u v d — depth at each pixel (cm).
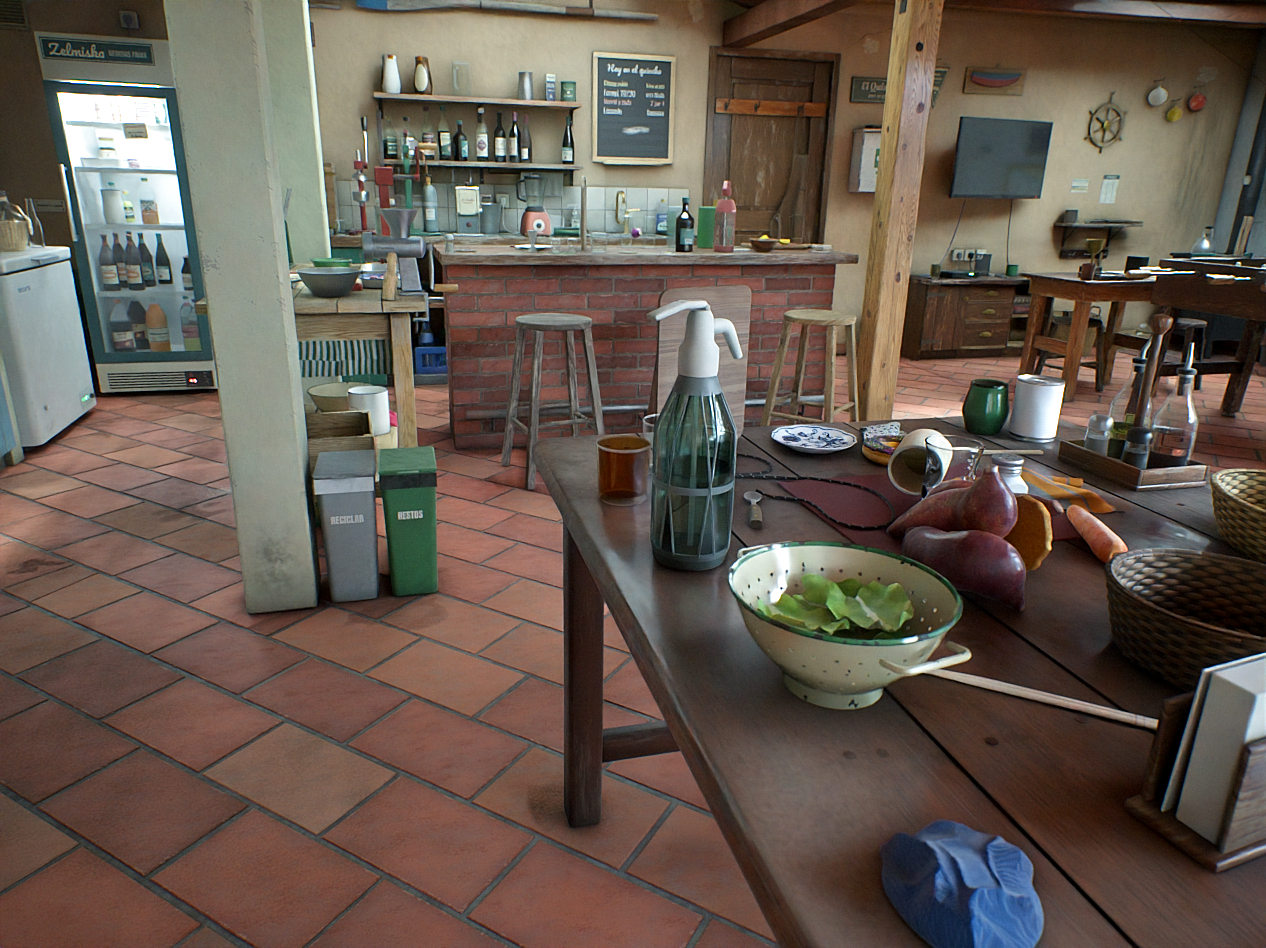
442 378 540.4
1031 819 63.6
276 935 145.8
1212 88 682.3
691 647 86.0
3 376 369.2
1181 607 92.6
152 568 279.9
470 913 150.8
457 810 175.0
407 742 195.8
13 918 148.9
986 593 94.3
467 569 283.6
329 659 228.9
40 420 389.2
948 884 53.6
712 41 574.9
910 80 378.4
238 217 218.9
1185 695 62.6
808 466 142.9
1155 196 699.3
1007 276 646.1
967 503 102.4
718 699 77.3
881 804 64.7
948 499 107.2
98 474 366.1
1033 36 631.4
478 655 232.5
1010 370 621.3
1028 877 56.9
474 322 393.0
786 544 86.3
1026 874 56.9
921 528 102.2
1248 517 108.2
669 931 147.9
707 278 415.1
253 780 182.8
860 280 655.5
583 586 154.2
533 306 398.1
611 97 567.7
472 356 397.5
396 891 155.1
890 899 55.6
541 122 562.8
